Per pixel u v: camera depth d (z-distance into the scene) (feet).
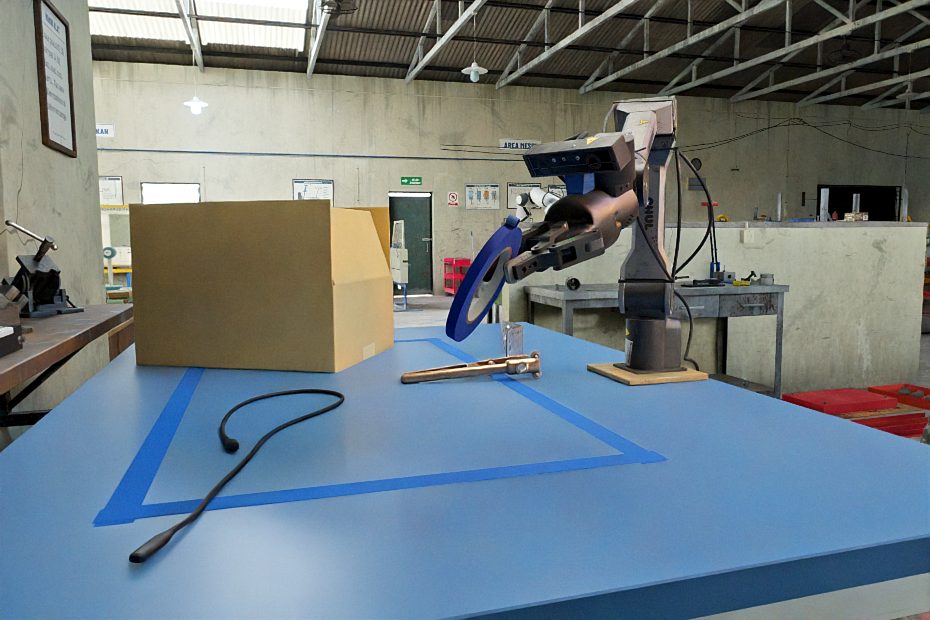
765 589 1.567
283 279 3.849
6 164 5.771
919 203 56.271
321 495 1.993
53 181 7.073
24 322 4.649
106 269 33.668
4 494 2.024
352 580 1.496
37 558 1.612
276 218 3.827
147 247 4.040
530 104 45.837
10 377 2.955
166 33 37.020
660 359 3.624
